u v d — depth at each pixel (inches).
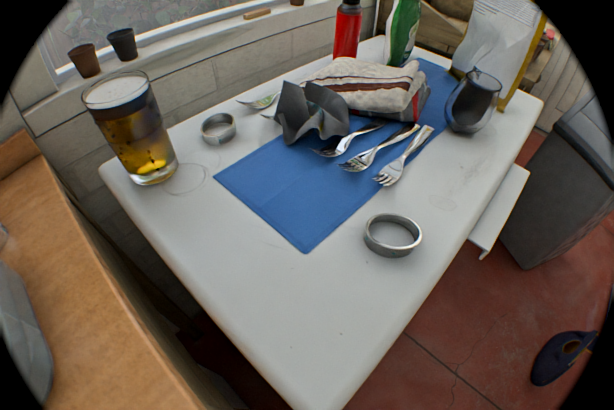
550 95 69.88
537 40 16.02
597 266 49.20
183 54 19.16
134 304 12.82
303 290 11.69
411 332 42.60
